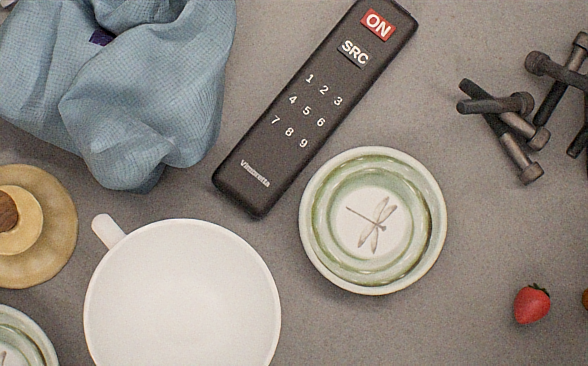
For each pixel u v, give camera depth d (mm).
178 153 955
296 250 1016
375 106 1031
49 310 1009
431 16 1041
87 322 934
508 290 1012
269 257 1015
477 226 1019
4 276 1001
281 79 1034
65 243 1007
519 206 1021
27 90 987
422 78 1034
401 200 1012
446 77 1035
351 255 1006
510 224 1019
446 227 996
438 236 995
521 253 1016
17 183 992
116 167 925
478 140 1028
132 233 942
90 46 967
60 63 972
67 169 1024
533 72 1023
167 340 989
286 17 1041
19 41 988
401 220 1011
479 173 1024
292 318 1009
